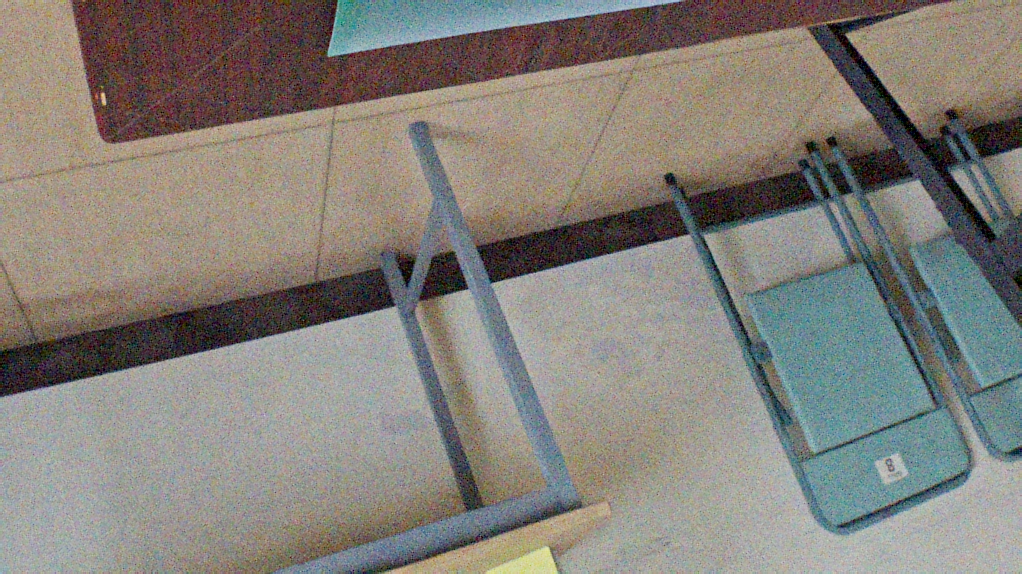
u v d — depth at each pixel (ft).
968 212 4.353
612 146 6.587
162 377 6.185
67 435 5.849
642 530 5.992
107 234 5.418
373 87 0.942
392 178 5.957
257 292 6.608
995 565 6.127
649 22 1.010
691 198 7.745
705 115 6.678
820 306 6.832
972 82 7.862
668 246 7.437
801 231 7.720
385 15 0.845
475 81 0.994
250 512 5.725
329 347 6.496
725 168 7.543
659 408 6.552
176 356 6.268
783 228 7.713
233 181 5.405
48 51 4.116
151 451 5.869
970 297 7.128
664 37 1.044
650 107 6.316
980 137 8.704
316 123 5.216
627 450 6.325
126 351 6.236
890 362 6.709
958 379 6.821
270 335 6.468
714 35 1.075
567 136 6.261
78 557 5.408
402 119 5.461
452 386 6.445
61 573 5.337
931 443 6.524
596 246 7.313
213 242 5.873
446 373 6.499
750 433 6.523
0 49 4.011
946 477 6.417
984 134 8.738
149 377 6.171
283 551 5.609
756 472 6.346
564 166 6.591
